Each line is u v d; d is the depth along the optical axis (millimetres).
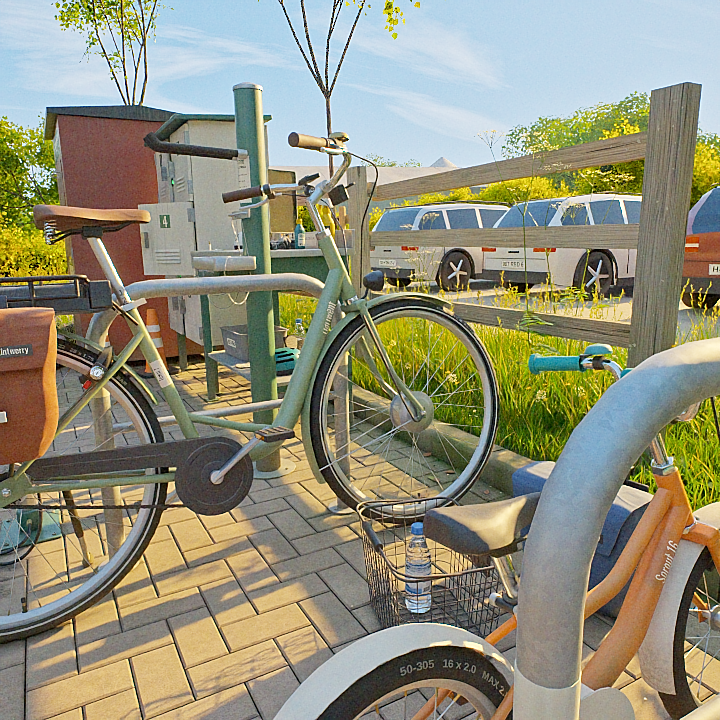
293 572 1609
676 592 942
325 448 1702
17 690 1200
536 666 431
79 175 3983
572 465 425
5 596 1528
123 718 1122
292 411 1643
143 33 5670
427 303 1866
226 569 1631
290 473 2304
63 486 1340
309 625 1392
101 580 1432
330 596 1495
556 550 415
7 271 8994
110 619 1424
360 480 2223
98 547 1768
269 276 1718
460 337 1946
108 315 1517
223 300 3478
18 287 1306
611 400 439
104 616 1436
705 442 2111
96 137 3995
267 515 1954
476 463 1979
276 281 1722
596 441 422
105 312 1513
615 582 894
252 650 1303
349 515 1937
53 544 1792
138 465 1422
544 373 2607
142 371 4152
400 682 694
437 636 724
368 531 1294
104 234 4117
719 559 950
